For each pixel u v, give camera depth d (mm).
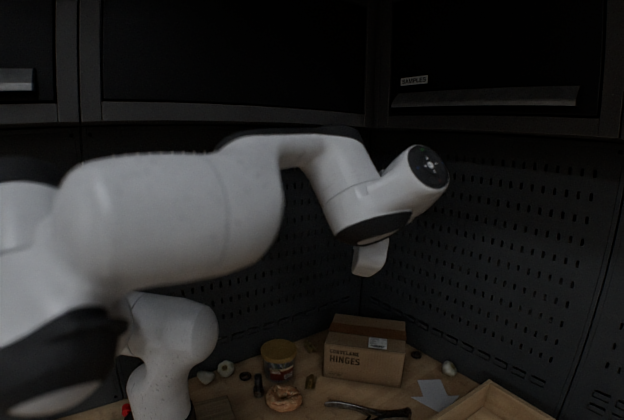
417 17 683
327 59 715
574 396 660
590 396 630
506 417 707
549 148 671
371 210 435
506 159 756
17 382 173
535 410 644
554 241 685
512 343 860
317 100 722
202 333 493
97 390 735
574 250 651
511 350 788
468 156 837
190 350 480
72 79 448
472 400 717
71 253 197
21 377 174
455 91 633
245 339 972
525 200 731
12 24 383
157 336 477
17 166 236
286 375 888
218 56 576
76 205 192
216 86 587
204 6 540
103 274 205
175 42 527
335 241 1107
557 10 463
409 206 452
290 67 667
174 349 478
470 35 596
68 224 193
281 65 654
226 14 566
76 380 198
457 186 875
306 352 1037
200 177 246
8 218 211
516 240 759
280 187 316
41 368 181
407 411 766
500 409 721
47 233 213
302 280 1057
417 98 696
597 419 616
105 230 194
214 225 244
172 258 228
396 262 1083
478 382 871
